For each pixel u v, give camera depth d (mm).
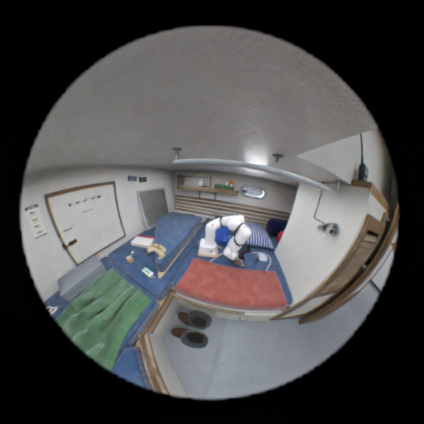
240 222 550
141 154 370
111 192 530
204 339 276
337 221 208
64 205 169
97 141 118
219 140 246
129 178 700
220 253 783
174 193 1569
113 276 350
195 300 428
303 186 507
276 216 1245
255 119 114
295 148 162
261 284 476
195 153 419
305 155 191
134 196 812
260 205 1273
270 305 324
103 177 445
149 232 941
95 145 131
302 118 62
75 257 220
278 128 116
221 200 1400
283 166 360
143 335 161
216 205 1444
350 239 121
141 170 817
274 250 830
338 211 206
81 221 300
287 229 678
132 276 420
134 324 168
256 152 291
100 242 454
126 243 688
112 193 541
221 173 1276
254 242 851
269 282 481
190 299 433
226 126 161
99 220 450
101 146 155
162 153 401
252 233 946
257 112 93
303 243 440
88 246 343
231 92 63
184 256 706
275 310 321
